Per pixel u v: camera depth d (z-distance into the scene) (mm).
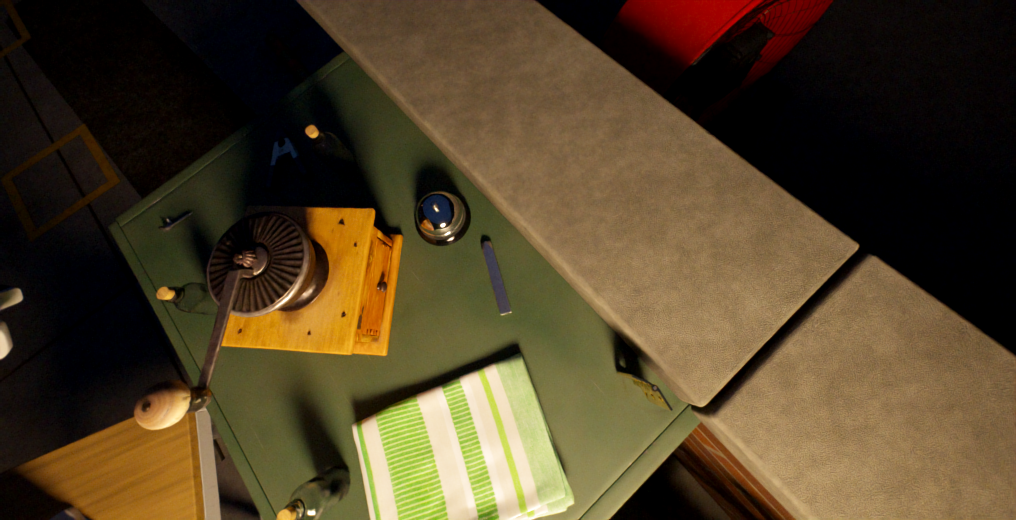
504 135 509
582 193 474
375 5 604
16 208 1702
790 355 397
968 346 385
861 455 367
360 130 609
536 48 547
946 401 373
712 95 1025
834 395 383
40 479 612
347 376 497
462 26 573
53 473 613
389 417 461
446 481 441
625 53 920
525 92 526
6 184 1746
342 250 431
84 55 1941
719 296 421
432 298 516
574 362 473
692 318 417
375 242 476
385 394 485
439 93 541
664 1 838
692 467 995
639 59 897
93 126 1800
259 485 472
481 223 540
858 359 390
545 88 525
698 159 471
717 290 423
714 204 452
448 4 589
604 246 451
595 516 423
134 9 2006
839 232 429
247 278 363
